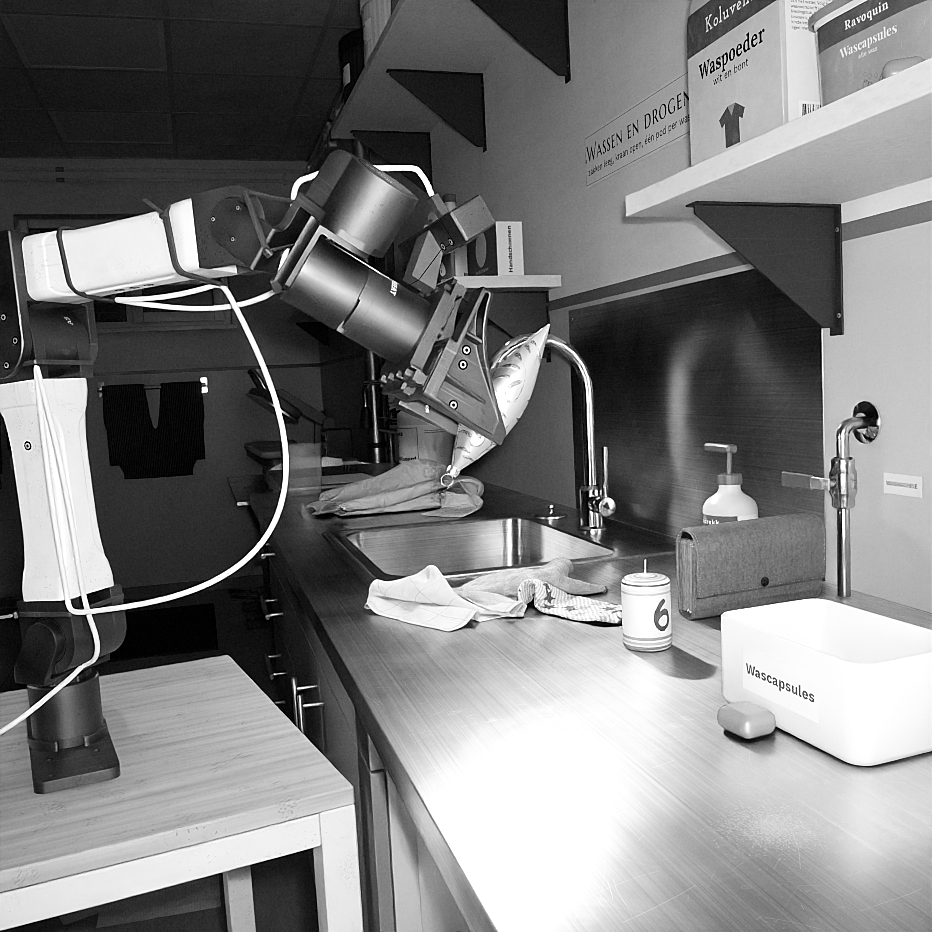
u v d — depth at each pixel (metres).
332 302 0.689
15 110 4.341
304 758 0.805
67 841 0.666
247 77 4.091
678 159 1.466
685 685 0.818
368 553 1.788
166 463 5.443
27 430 0.798
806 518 1.079
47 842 0.666
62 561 0.776
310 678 1.685
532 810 0.593
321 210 0.677
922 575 1.023
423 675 0.884
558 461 2.052
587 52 1.757
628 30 1.592
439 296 0.716
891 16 0.780
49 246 0.766
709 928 0.454
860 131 0.763
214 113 4.585
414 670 0.901
